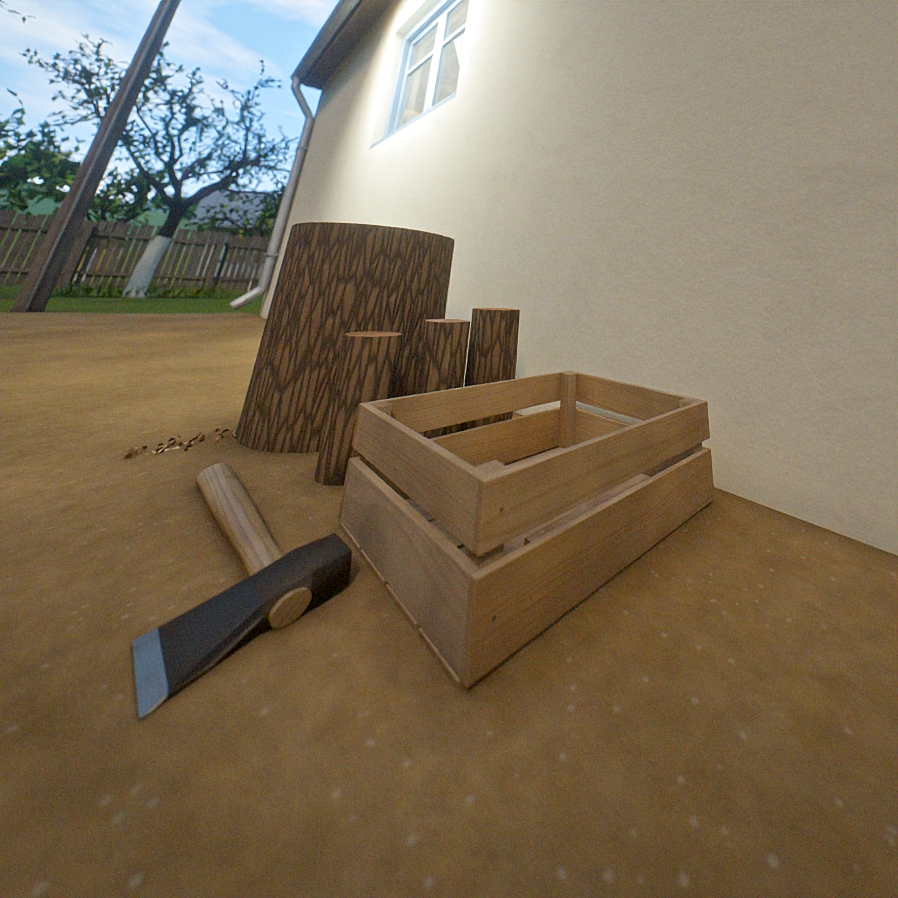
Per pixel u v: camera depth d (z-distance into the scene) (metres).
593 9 1.098
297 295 0.734
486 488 0.307
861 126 0.569
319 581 0.344
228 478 0.510
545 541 0.335
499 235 1.136
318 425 0.665
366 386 0.592
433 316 0.852
